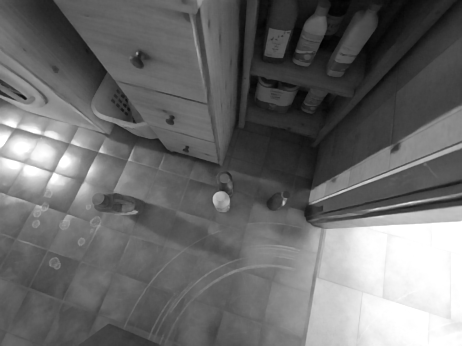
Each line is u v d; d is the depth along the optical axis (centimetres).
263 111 116.3
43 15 75.1
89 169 119.6
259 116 115.4
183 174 118.1
